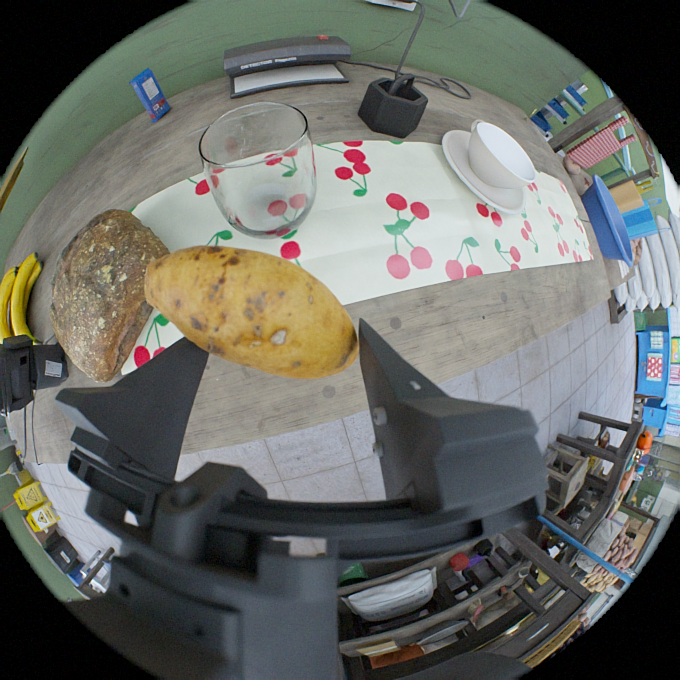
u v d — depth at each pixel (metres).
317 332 0.086
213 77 0.170
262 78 0.176
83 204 0.159
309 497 1.080
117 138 0.157
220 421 0.201
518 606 0.434
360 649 0.407
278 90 0.194
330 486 1.091
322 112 0.203
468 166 0.219
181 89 0.162
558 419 1.316
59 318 0.098
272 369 0.090
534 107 0.232
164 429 0.077
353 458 1.101
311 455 1.076
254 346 0.081
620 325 1.554
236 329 0.075
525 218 0.240
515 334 0.239
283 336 0.082
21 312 0.114
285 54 0.129
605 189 0.290
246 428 0.204
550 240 0.250
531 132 0.260
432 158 0.218
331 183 0.206
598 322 1.409
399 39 0.137
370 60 0.206
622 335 1.574
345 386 0.214
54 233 0.149
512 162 0.195
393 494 0.068
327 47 0.128
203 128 0.185
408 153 0.217
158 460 0.071
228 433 0.202
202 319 0.072
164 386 0.079
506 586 0.500
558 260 0.252
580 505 1.140
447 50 0.143
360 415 1.099
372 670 0.335
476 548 0.877
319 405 0.212
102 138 0.145
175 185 0.184
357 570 0.996
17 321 0.105
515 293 0.238
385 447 0.077
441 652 0.354
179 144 0.181
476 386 1.178
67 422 0.167
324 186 0.206
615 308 1.361
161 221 0.184
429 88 0.223
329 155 0.205
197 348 0.100
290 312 0.078
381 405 0.078
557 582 0.284
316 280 0.092
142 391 0.066
